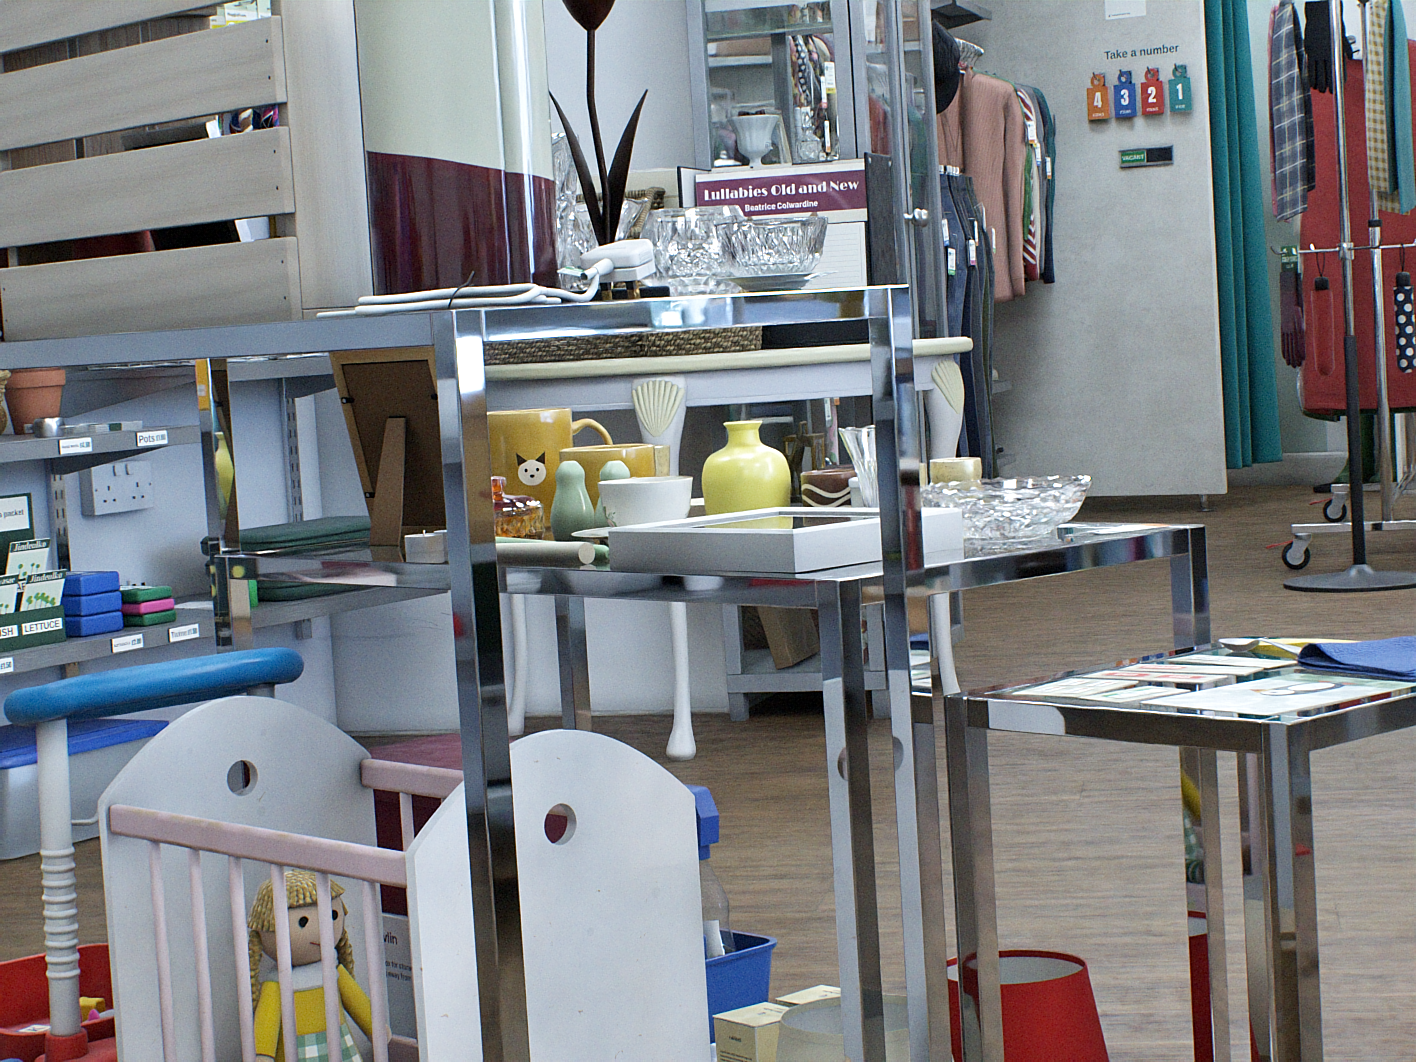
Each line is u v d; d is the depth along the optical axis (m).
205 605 4.839
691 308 2.083
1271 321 9.929
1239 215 9.778
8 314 2.519
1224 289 9.665
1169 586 7.325
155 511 5.083
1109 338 9.823
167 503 5.109
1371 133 7.117
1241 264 9.790
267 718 2.648
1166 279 9.689
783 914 3.619
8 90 2.482
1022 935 3.417
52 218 2.446
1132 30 9.671
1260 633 6.225
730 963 2.967
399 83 2.067
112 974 2.552
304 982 2.560
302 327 2.073
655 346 4.928
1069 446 9.942
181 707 5.133
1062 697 2.342
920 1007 2.268
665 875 2.359
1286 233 10.647
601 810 2.312
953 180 8.399
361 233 2.231
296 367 4.862
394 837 2.818
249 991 2.402
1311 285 7.553
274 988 2.554
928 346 4.984
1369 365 7.547
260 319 2.221
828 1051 2.416
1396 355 7.101
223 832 2.393
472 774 1.970
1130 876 3.723
